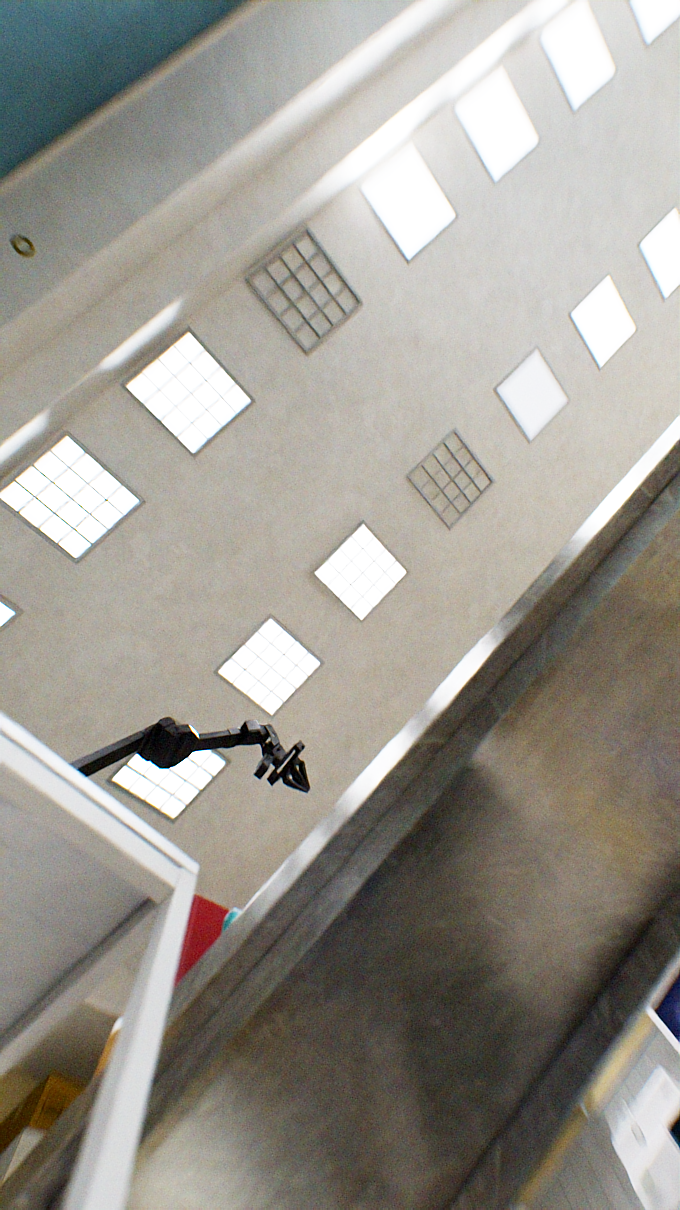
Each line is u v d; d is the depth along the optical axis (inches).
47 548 77.94
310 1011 17.82
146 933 15.04
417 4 72.07
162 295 72.09
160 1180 16.57
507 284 101.18
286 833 100.92
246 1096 17.34
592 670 20.56
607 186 106.65
